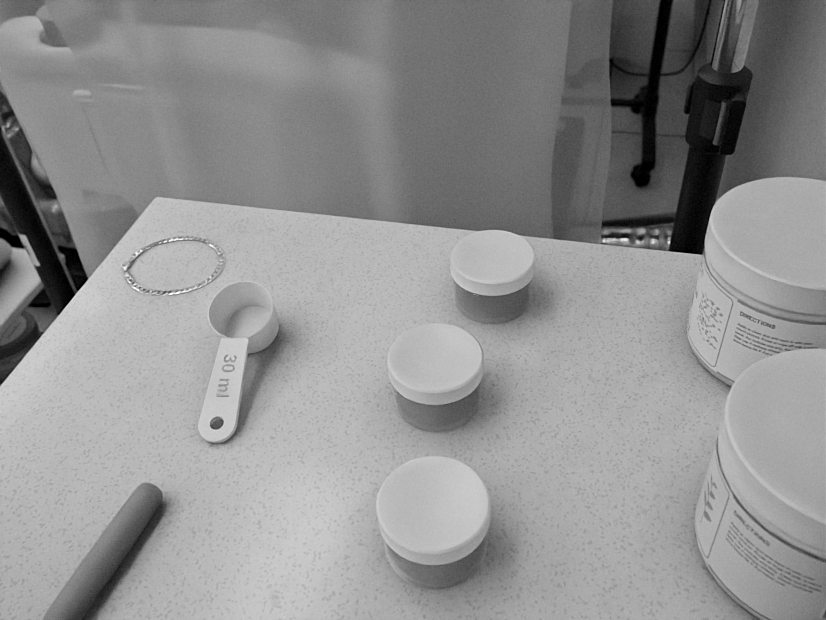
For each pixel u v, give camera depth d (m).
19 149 1.810
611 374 0.472
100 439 0.459
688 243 0.759
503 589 0.379
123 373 0.496
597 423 0.446
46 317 1.909
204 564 0.398
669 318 0.503
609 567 0.384
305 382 0.481
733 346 0.439
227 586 0.389
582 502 0.411
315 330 0.513
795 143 0.999
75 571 0.386
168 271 0.565
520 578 0.383
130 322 0.529
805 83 0.990
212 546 0.405
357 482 0.427
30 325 1.501
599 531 0.398
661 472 0.421
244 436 0.454
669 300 0.514
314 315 0.524
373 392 0.473
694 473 0.419
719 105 0.654
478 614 0.371
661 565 0.383
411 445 0.443
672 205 2.082
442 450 0.439
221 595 0.385
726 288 0.427
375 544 0.400
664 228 1.485
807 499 0.307
